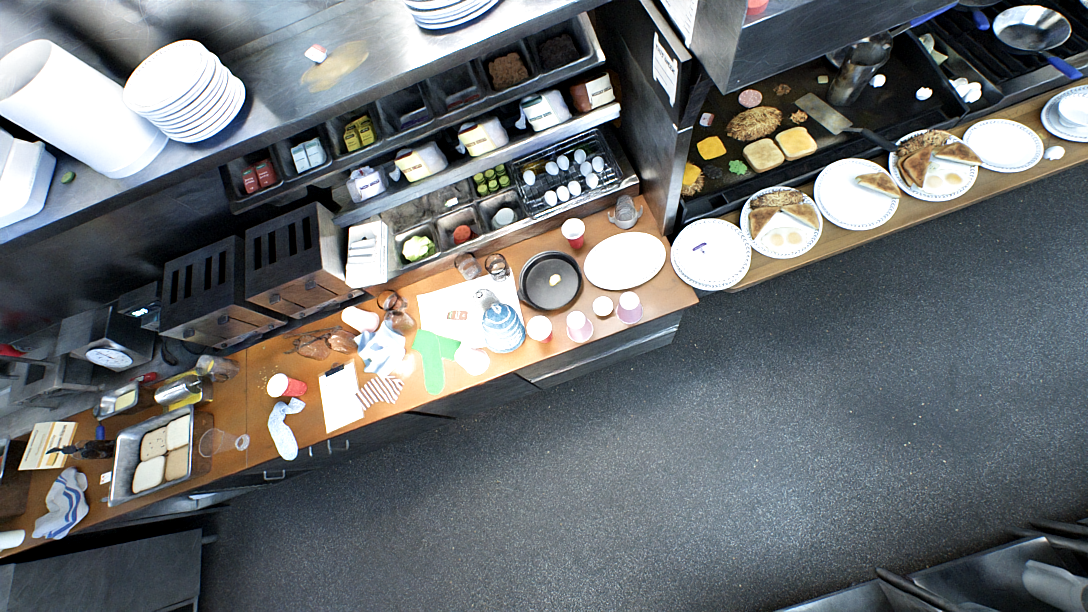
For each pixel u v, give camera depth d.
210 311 1.361
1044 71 1.280
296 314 1.525
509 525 1.978
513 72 1.168
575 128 1.169
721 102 1.510
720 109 1.500
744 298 2.146
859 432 1.833
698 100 0.862
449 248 1.458
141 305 1.514
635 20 0.940
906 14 0.703
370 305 1.542
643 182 1.397
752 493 1.830
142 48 0.961
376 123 1.144
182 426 1.439
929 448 1.762
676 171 1.071
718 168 1.406
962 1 1.418
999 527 1.625
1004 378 1.798
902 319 1.962
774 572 1.715
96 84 0.858
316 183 1.251
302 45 1.011
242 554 2.183
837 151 1.377
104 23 0.900
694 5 0.722
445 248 1.464
